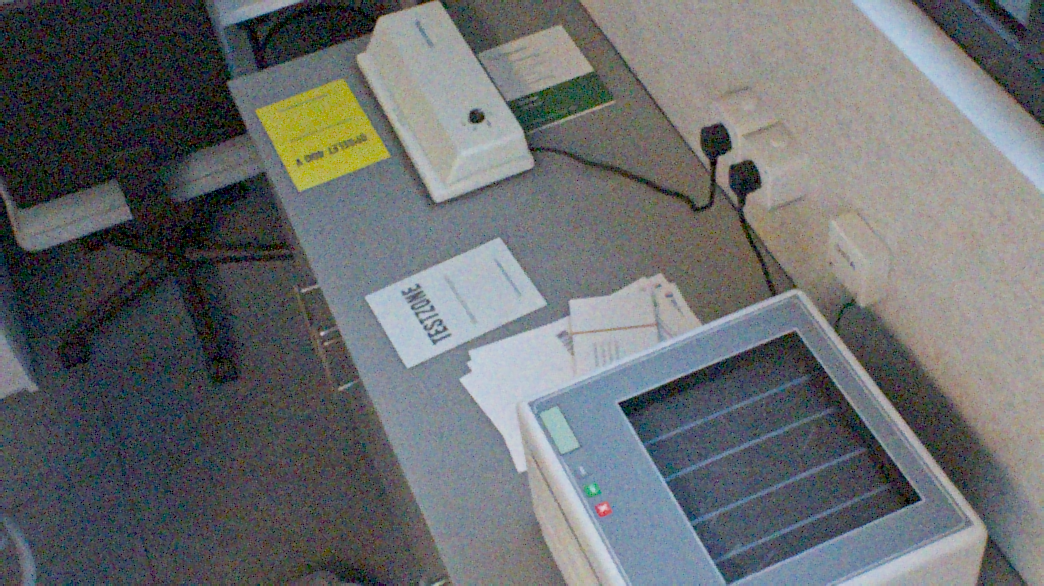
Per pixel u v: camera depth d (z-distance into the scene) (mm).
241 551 2664
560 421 1576
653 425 1598
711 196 1965
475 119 2122
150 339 3025
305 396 2886
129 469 2811
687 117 2146
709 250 2034
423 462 1844
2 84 2286
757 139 1812
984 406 1597
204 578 2635
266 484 2756
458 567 1739
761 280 1988
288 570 2628
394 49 2265
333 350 2571
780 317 1642
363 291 2047
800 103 1756
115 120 2424
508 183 2161
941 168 1492
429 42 2264
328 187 2193
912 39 1428
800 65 1717
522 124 2238
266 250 3030
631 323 1939
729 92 1956
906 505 1503
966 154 1436
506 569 1731
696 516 1517
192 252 3012
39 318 3094
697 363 1610
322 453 2790
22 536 2112
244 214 3242
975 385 1598
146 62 2363
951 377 1645
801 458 1552
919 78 1406
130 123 2441
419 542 2255
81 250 3174
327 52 2404
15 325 2991
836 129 1688
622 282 2011
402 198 2162
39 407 2934
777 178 1790
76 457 2843
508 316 1989
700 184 2121
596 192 2131
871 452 1549
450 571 1737
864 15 1463
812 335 1621
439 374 1935
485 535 1765
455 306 2010
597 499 1507
